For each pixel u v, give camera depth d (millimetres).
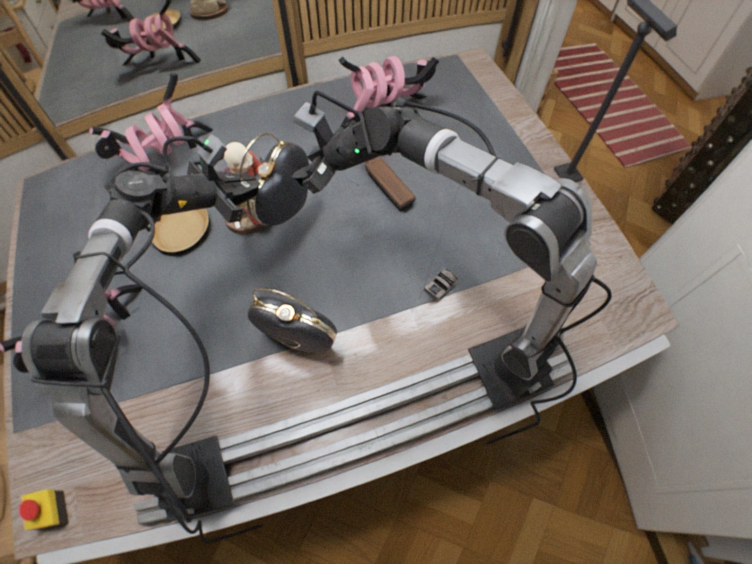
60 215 1008
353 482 748
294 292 915
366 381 832
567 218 450
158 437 771
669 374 1113
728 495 891
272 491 735
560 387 829
